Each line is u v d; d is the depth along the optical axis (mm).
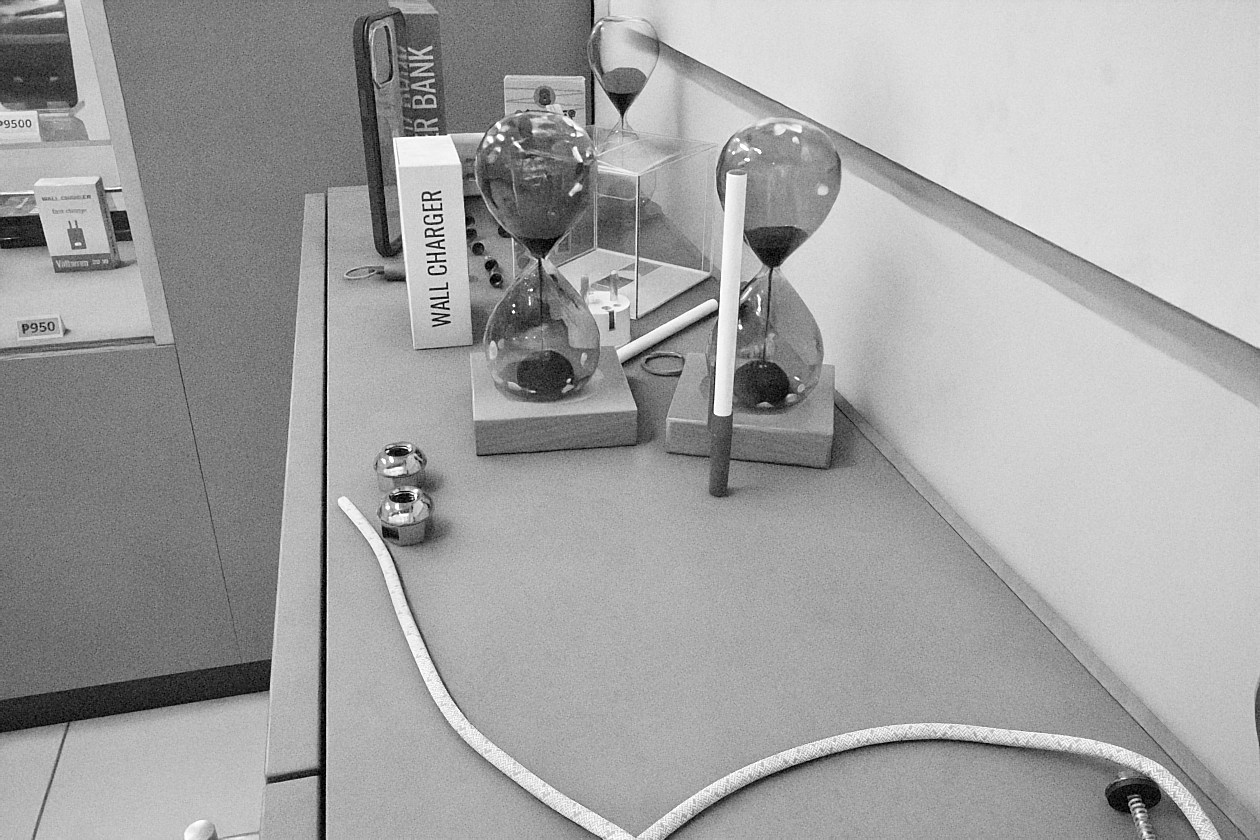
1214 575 328
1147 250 315
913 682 366
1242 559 316
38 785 1234
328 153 1055
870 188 523
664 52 840
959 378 461
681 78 804
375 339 628
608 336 606
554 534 445
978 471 454
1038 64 356
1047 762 333
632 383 578
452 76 1052
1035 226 367
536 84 895
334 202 886
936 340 477
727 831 307
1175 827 311
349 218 846
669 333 630
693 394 521
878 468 498
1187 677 344
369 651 376
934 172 428
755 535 446
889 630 391
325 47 1010
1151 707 363
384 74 1035
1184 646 344
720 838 305
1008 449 430
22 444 1112
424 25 768
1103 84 326
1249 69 273
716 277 733
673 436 503
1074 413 387
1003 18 372
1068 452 392
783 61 565
